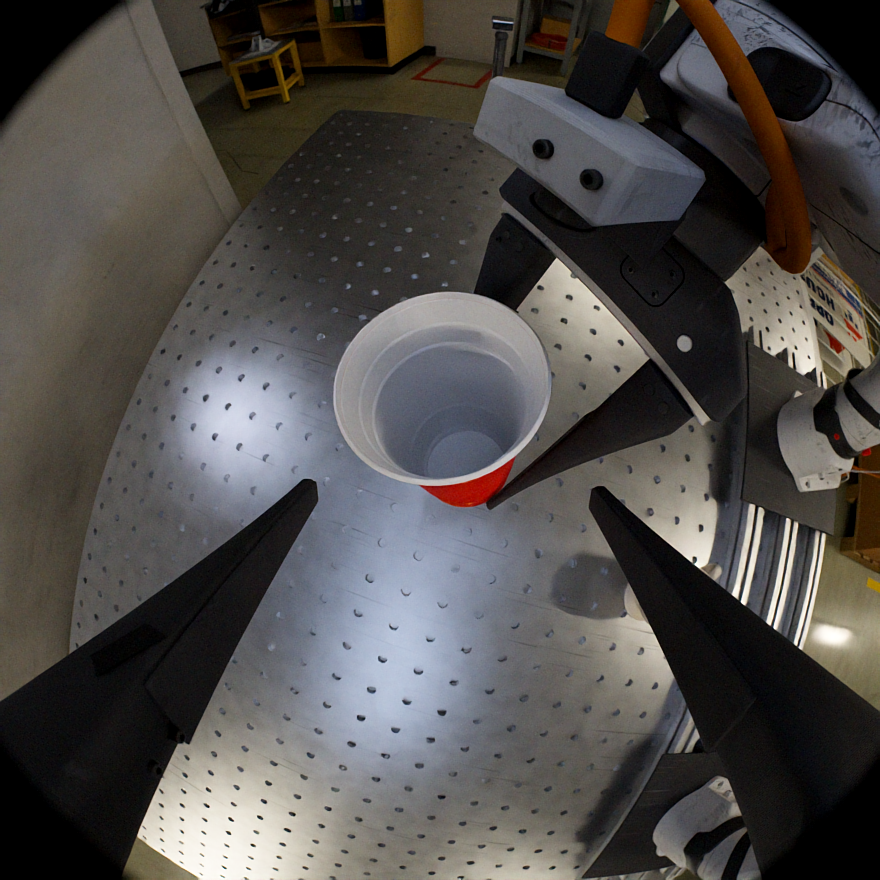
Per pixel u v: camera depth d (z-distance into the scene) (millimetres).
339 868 355
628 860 318
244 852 347
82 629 450
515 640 483
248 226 664
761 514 486
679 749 390
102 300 946
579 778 419
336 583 501
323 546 513
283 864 347
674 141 78
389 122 761
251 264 636
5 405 648
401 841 384
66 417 943
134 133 697
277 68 1573
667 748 411
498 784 420
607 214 54
